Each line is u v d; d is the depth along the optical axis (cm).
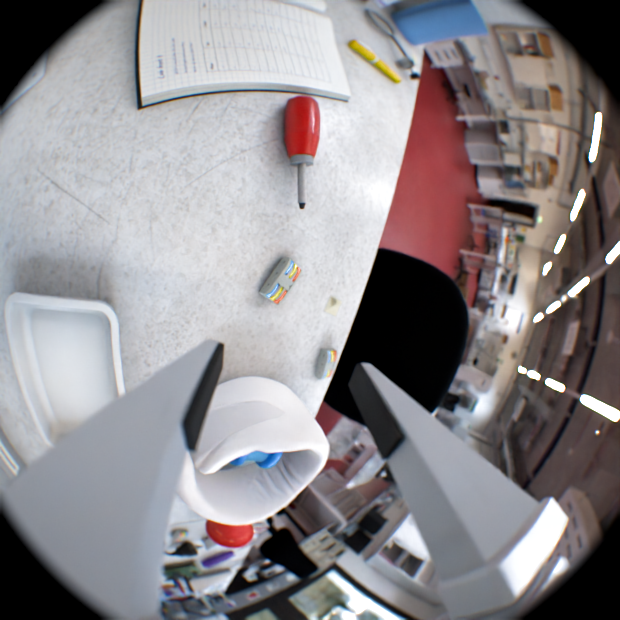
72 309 8.0
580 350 165.4
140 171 8.9
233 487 17.9
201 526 21.0
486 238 707.7
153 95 6.3
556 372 303.0
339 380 51.8
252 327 18.7
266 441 14.1
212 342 5.7
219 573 30.3
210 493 14.4
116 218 9.0
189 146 10.4
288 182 16.4
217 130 11.1
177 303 13.7
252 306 18.1
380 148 22.0
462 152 293.2
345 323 27.2
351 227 22.9
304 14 6.7
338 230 21.8
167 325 13.6
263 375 21.1
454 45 86.6
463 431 540.3
